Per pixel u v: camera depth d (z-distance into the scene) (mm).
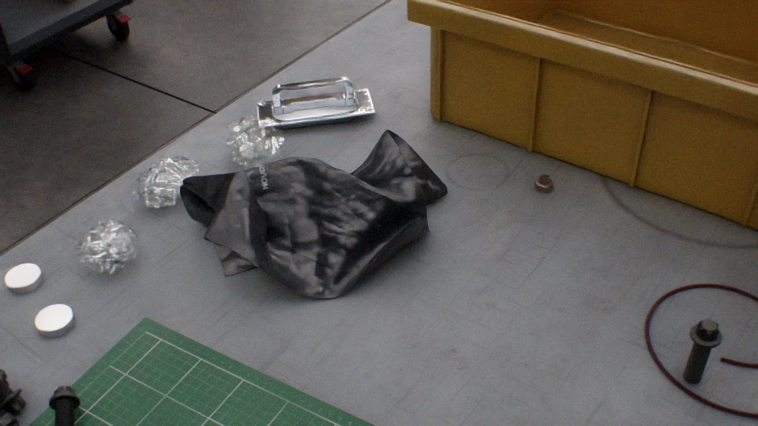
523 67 941
